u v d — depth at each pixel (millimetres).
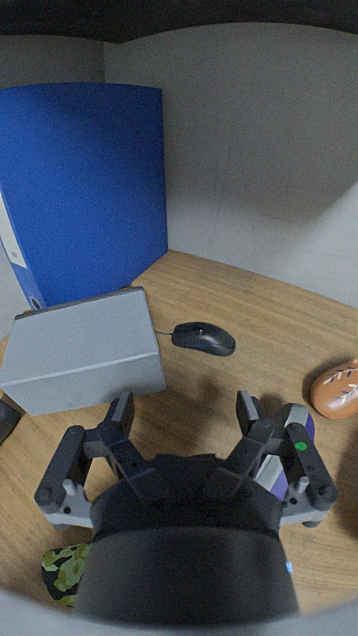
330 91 192
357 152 229
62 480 90
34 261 236
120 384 211
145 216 388
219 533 51
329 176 274
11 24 91
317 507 75
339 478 183
